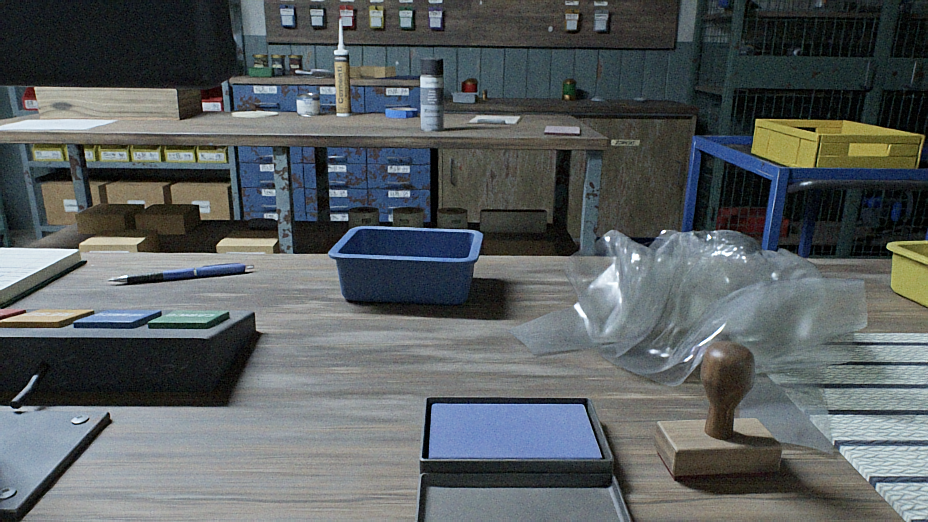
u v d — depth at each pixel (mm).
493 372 511
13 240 4056
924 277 646
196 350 465
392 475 387
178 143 1838
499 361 529
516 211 2438
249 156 3669
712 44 4009
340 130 1929
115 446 411
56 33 323
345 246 661
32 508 355
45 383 471
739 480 387
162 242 2233
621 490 377
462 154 3691
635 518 354
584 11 3910
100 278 700
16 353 464
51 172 4075
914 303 664
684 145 3722
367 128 1985
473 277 720
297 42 3936
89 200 2477
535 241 2265
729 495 374
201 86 337
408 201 3761
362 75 3900
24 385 472
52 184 3884
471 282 684
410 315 616
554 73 4045
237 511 355
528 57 4017
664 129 3693
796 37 3982
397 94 3579
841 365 520
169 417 443
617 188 3791
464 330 585
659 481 385
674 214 3843
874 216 4027
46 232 4235
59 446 399
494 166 3715
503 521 346
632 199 3812
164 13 320
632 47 3976
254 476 384
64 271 710
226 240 2017
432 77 1879
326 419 444
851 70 3458
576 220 3845
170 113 2108
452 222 2378
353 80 3545
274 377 498
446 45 3986
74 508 356
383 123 2117
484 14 3906
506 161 3707
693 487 380
